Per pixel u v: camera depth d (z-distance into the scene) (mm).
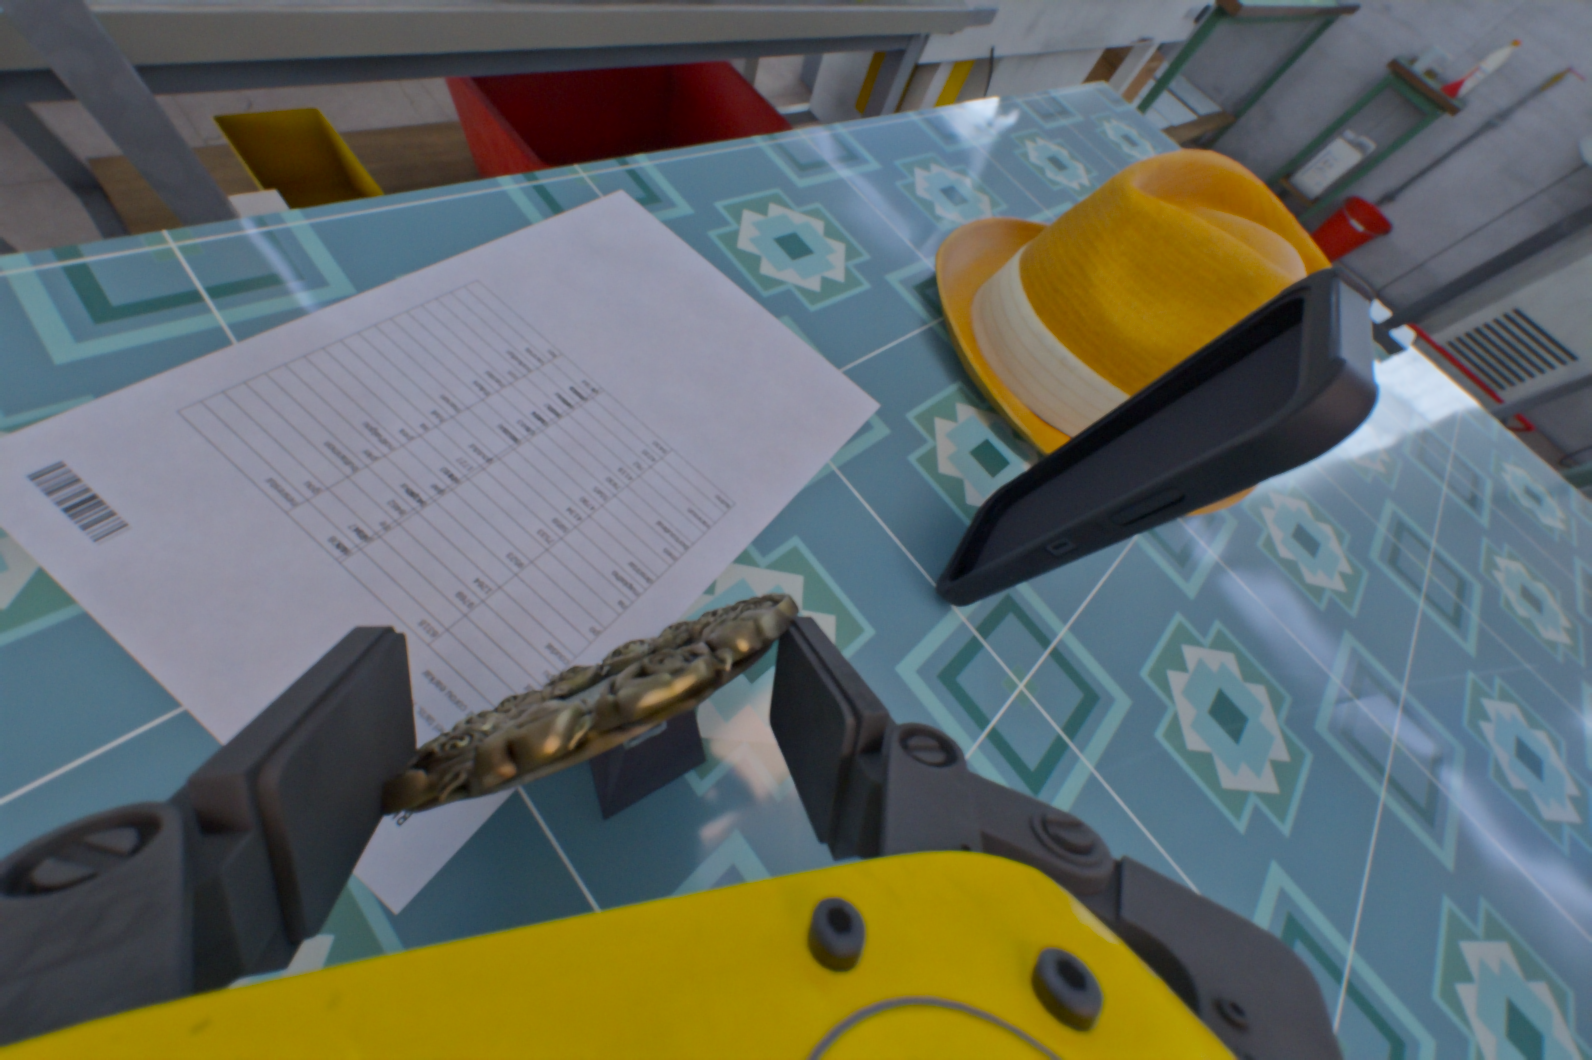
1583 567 465
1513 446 538
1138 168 255
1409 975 232
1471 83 2436
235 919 54
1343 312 122
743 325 279
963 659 232
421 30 412
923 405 295
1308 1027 52
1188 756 246
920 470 273
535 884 155
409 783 84
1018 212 431
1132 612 275
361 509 184
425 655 171
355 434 194
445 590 181
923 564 248
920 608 237
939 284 312
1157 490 137
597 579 198
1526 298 2350
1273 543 340
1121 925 62
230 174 872
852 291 320
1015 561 187
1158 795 232
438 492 195
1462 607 376
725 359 265
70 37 280
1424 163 2712
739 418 252
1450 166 2659
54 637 146
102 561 157
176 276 200
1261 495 360
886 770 74
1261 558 329
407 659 92
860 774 80
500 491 202
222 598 161
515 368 227
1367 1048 211
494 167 929
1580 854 300
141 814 52
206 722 148
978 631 241
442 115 1384
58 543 155
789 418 261
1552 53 2319
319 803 66
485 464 204
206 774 54
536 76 979
